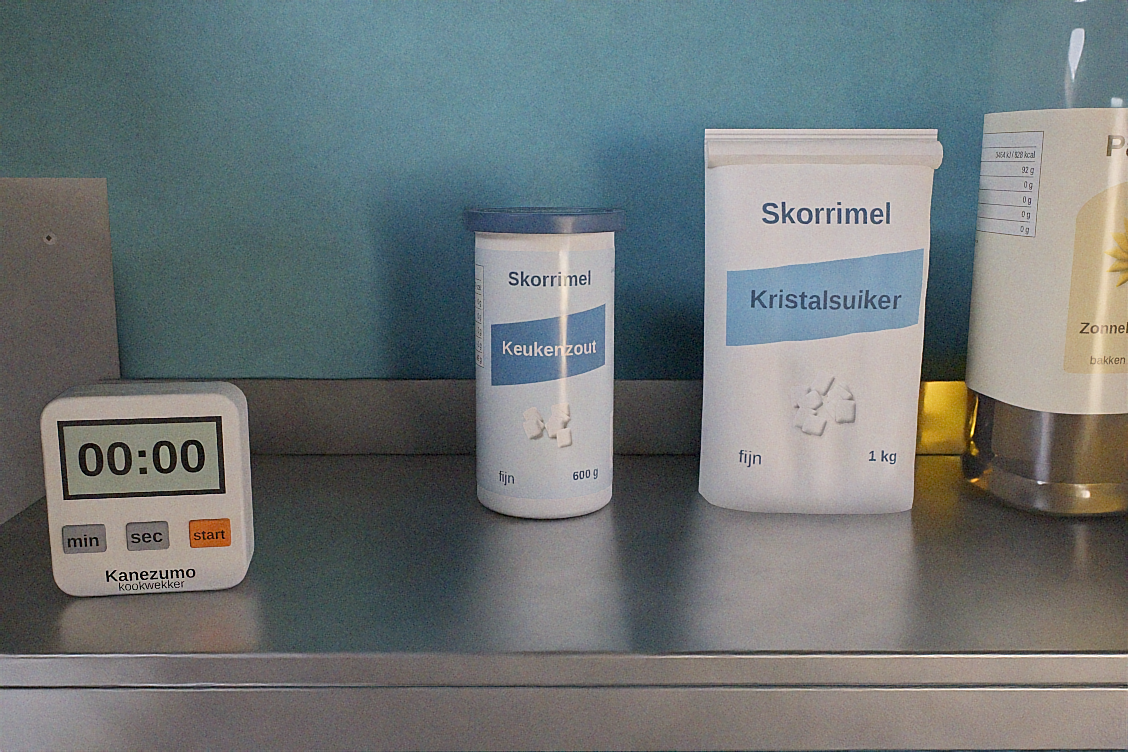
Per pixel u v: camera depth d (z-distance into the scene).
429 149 0.553
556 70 0.547
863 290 0.461
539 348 0.457
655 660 0.346
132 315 0.567
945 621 0.369
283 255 0.562
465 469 0.549
